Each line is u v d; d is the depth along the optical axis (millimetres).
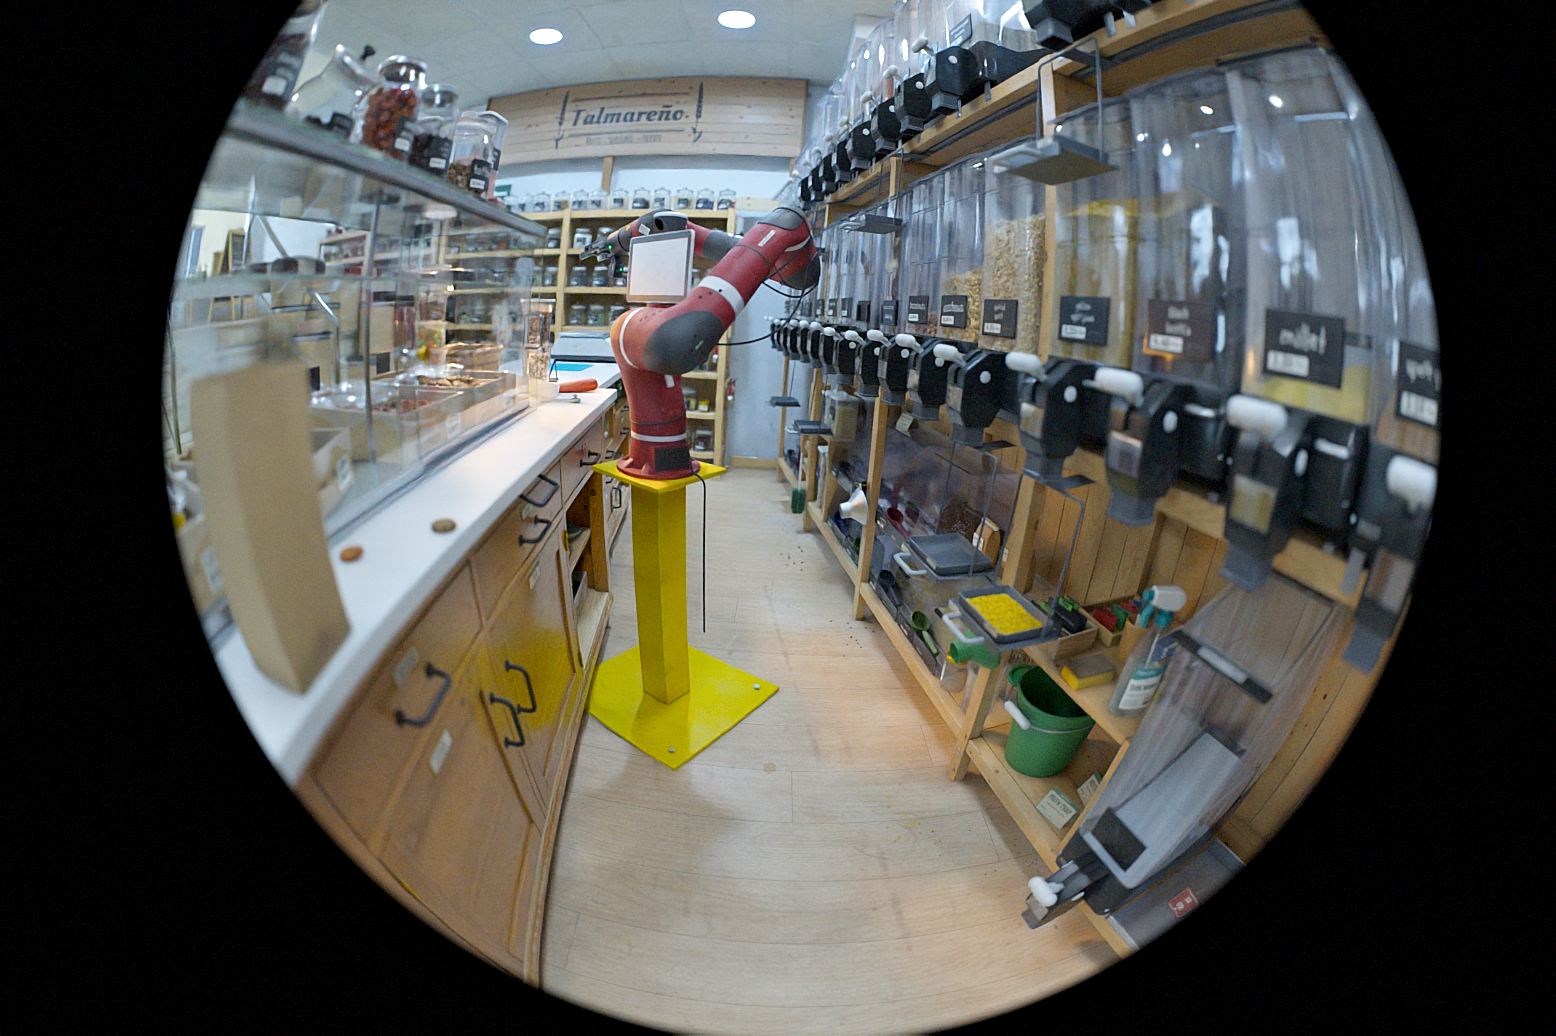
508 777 632
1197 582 963
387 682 364
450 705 496
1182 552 1030
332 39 1528
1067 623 950
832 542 2341
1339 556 335
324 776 193
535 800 705
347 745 253
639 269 1290
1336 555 339
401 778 322
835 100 3571
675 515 1340
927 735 1324
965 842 897
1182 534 1039
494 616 705
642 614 1372
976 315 1200
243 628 181
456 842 382
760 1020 376
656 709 1352
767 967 538
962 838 912
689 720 1326
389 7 1544
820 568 2433
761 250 1166
